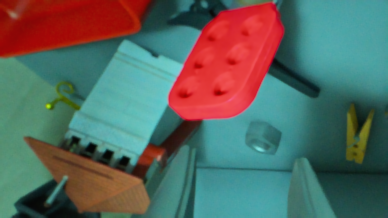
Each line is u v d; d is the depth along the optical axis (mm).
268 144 372
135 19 219
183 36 294
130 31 230
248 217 435
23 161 745
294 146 395
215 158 472
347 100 308
